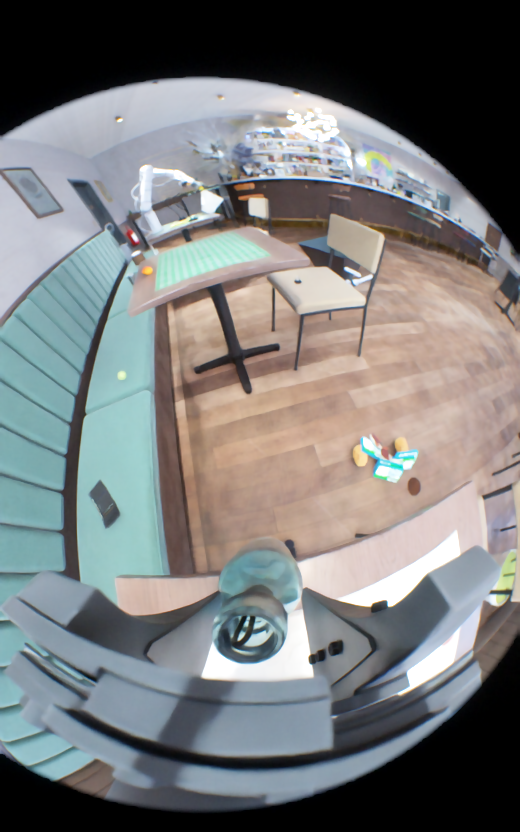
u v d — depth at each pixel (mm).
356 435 921
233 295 1638
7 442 521
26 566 454
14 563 416
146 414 788
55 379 806
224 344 1417
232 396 1235
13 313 563
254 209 1156
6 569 382
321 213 1745
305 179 1117
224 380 1297
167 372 1300
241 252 572
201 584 255
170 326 1712
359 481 843
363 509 791
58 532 698
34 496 585
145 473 691
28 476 585
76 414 990
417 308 992
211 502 1049
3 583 347
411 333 960
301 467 968
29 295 630
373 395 951
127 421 800
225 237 700
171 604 254
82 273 1046
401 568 169
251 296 1562
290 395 1121
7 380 545
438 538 156
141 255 1590
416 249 1255
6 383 548
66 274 875
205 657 74
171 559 731
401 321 1019
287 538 871
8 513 463
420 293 1019
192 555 976
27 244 657
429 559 151
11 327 543
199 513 1047
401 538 186
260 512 957
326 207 1598
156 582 273
